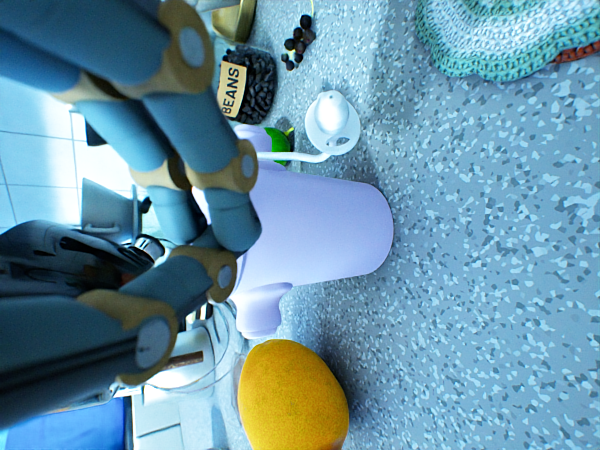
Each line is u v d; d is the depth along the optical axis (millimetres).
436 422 162
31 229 300
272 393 195
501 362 135
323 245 156
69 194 576
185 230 89
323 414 188
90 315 52
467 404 148
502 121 134
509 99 131
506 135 132
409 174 175
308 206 152
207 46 58
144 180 83
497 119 135
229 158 70
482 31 131
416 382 173
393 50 184
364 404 209
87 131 345
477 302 144
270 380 200
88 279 287
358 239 169
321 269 164
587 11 102
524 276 127
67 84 57
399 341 183
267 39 329
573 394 114
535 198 123
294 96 282
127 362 56
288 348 220
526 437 127
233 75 280
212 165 69
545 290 121
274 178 151
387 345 191
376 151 197
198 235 93
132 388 654
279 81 307
